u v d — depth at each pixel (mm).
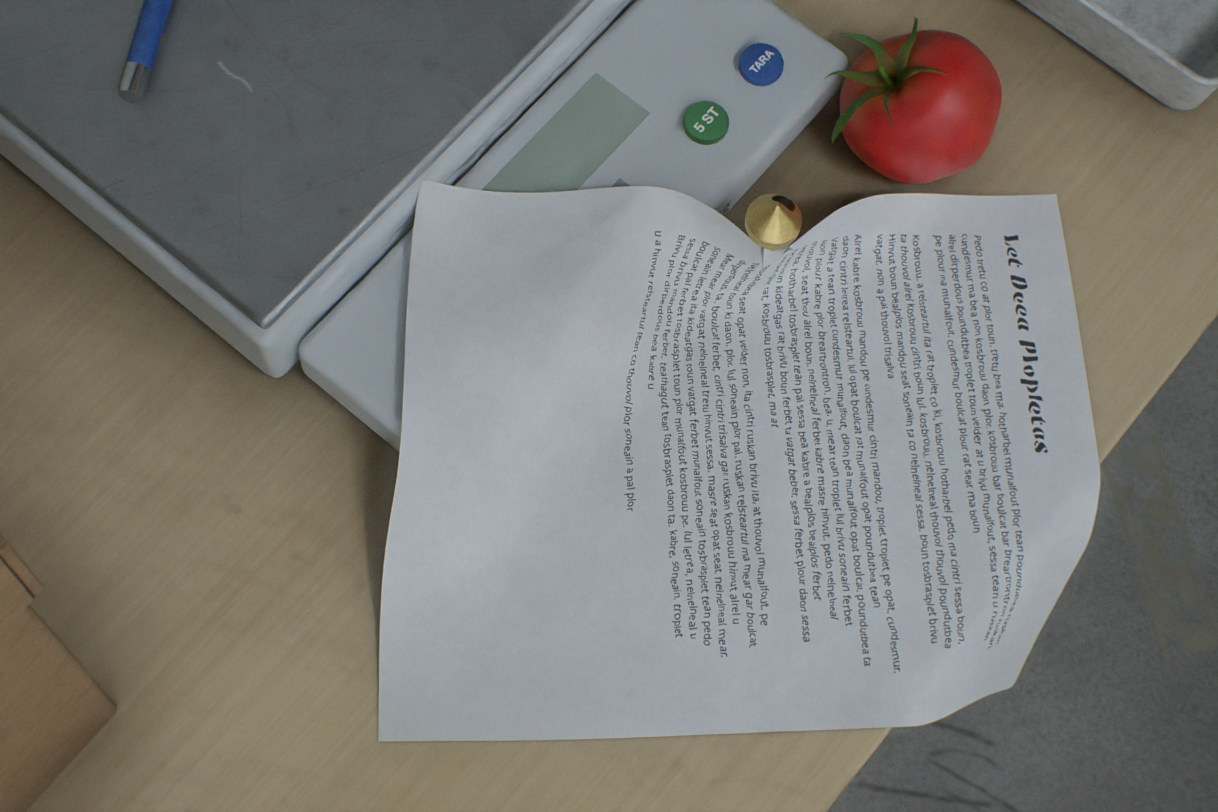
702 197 750
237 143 728
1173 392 1688
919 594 728
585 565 728
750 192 787
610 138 757
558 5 755
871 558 733
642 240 734
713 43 774
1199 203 793
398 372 719
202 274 709
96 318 757
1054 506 743
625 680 713
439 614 717
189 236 714
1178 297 777
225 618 716
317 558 726
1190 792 1564
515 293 728
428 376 710
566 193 743
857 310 769
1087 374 764
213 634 714
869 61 762
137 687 706
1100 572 1627
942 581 730
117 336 754
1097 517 1644
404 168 727
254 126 731
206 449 739
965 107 740
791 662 717
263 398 748
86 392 746
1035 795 1558
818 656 719
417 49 745
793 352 762
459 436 707
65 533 725
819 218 784
